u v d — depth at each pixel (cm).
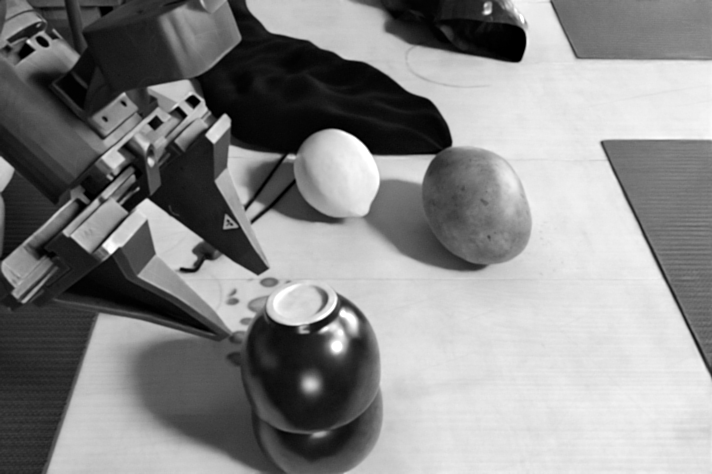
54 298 30.5
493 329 45.8
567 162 58.7
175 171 36.0
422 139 57.4
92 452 38.7
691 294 48.4
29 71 28.6
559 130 61.9
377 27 73.9
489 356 44.2
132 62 26.0
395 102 59.8
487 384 42.8
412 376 42.9
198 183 35.9
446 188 46.9
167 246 50.0
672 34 74.5
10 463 37.9
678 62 70.9
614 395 42.6
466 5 67.0
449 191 46.7
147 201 53.3
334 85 61.3
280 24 73.5
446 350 44.4
